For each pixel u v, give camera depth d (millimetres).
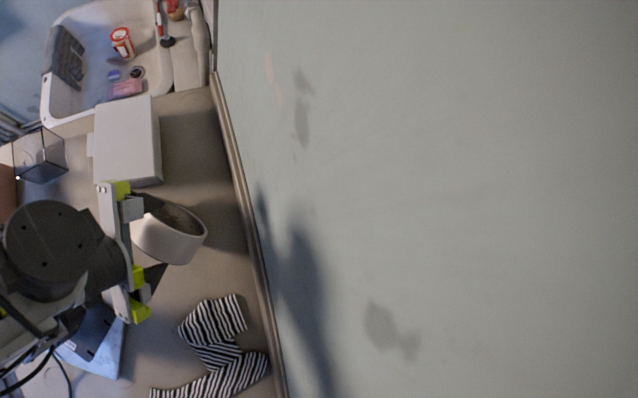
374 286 88
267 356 365
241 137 331
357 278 102
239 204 384
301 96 125
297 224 179
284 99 150
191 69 542
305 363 205
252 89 219
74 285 131
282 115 162
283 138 171
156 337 370
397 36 50
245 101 258
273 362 326
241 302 382
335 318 130
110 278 198
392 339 74
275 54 143
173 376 357
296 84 127
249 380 349
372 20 57
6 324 99
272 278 310
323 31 85
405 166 63
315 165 129
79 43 683
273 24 130
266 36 147
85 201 408
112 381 352
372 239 87
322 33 86
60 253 115
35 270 99
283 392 313
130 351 364
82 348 340
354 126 85
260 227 330
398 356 70
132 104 354
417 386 57
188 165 420
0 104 923
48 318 117
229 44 261
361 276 98
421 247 59
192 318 354
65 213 132
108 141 343
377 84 66
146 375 357
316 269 154
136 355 363
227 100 374
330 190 118
